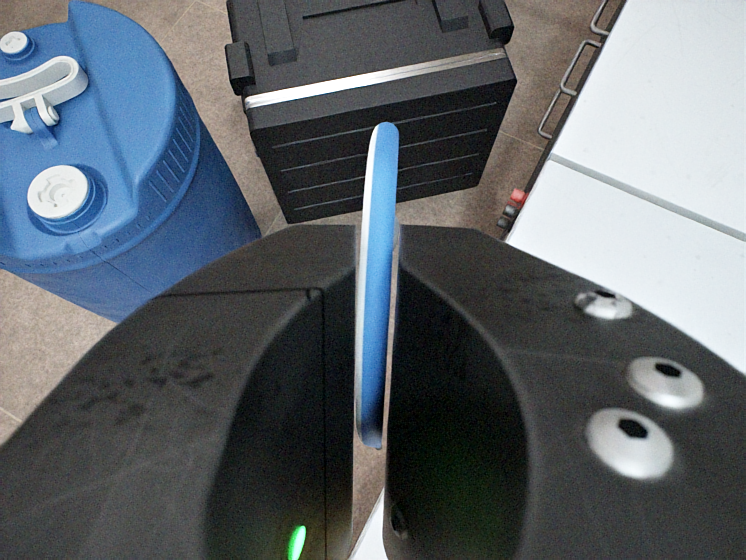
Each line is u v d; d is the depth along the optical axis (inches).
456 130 40.25
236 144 52.98
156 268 27.65
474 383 2.17
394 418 3.37
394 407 3.33
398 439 3.36
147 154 22.51
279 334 2.05
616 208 18.33
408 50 36.72
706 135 19.20
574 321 2.15
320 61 36.61
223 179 30.59
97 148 24.36
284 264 2.74
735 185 18.50
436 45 36.80
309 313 2.33
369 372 3.99
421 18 37.64
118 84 23.77
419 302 2.63
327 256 2.89
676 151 19.02
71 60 24.84
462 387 2.31
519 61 55.44
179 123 23.96
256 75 36.36
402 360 3.03
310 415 2.64
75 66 24.73
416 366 2.83
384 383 4.15
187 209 26.58
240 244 34.75
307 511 2.95
